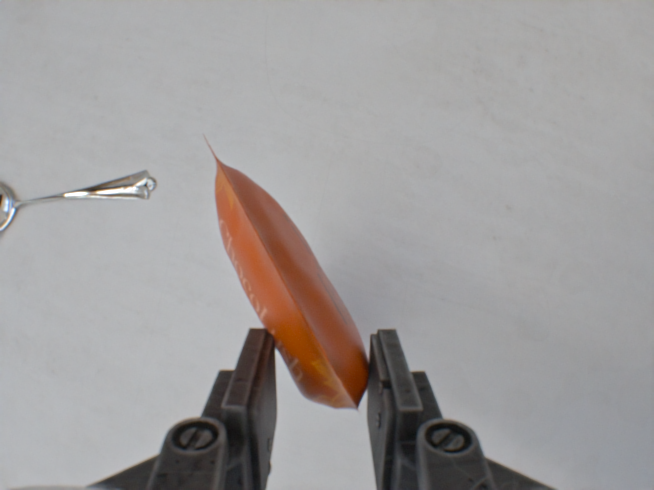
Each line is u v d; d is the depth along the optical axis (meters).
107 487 0.070
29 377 0.333
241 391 0.092
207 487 0.068
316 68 0.357
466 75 0.354
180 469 0.072
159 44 0.364
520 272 0.334
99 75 0.363
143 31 0.366
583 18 0.358
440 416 0.096
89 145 0.355
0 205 0.350
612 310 0.328
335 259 0.339
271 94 0.356
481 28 0.359
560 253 0.335
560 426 0.319
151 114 0.357
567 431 0.318
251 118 0.354
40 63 0.366
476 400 0.324
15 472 0.324
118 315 0.338
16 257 0.346
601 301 0.330
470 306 0.332
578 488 0.312
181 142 0.353
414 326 0.332
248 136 0.352
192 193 0.348
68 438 0.327
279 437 0.324
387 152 0.348
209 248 0.342
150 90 0.359
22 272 0.344
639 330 0.326
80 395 0.331
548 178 0.342
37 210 0.350
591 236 0.336
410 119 0.350
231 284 0.339
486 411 0.323
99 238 0.345
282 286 0.106
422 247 0.338
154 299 0.339
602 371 0.323
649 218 0.336
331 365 0.092
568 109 0.349
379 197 0.344
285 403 0.327
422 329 0.331
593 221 0.337
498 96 0.351
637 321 0.327
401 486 0.084
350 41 0.360
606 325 0.327
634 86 0.350
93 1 0.372
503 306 0.331
